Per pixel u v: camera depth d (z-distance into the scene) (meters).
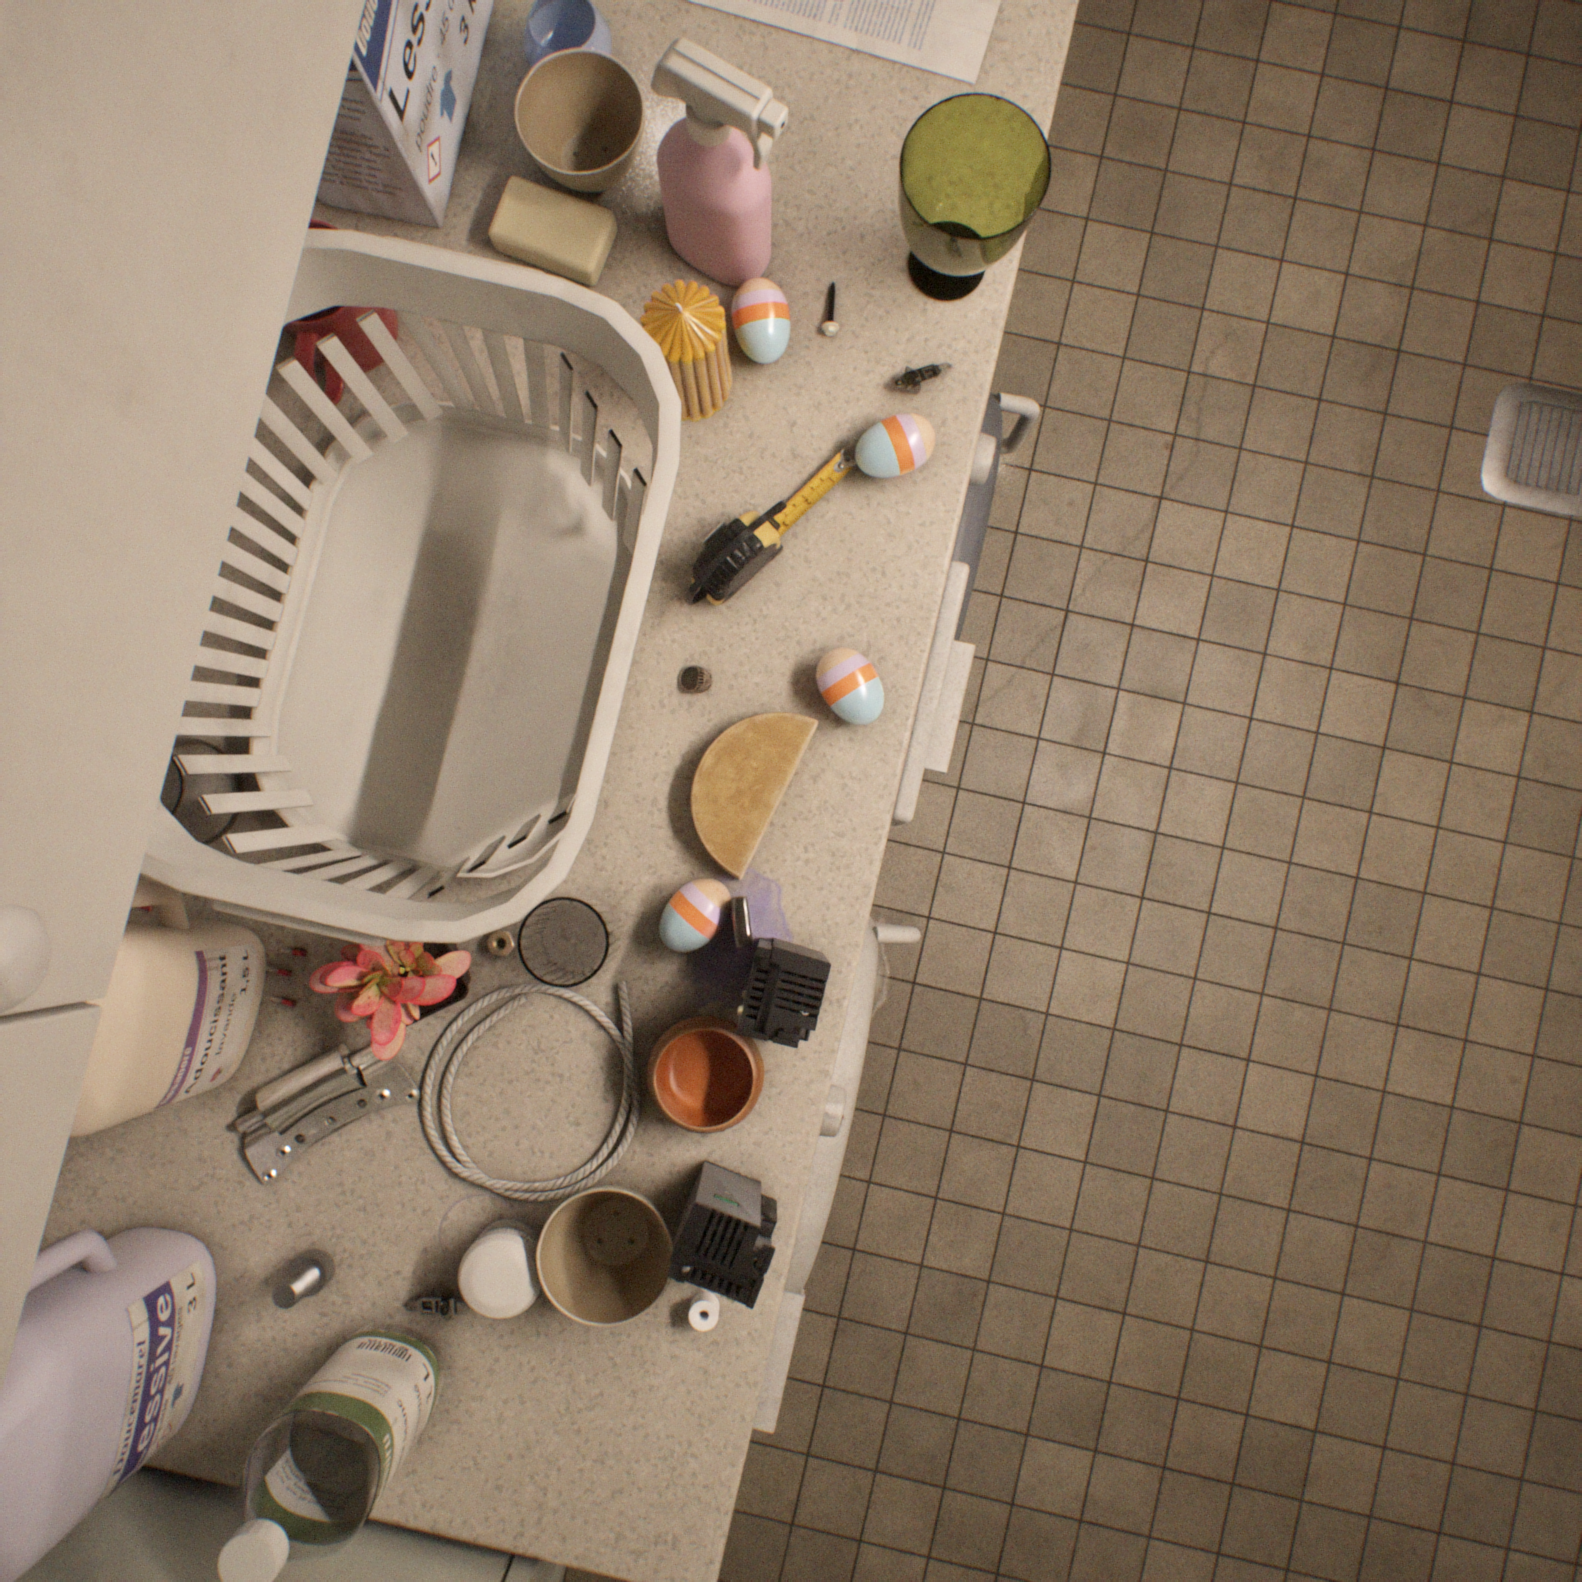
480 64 1.072
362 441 1.003
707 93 0.832
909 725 1.034
